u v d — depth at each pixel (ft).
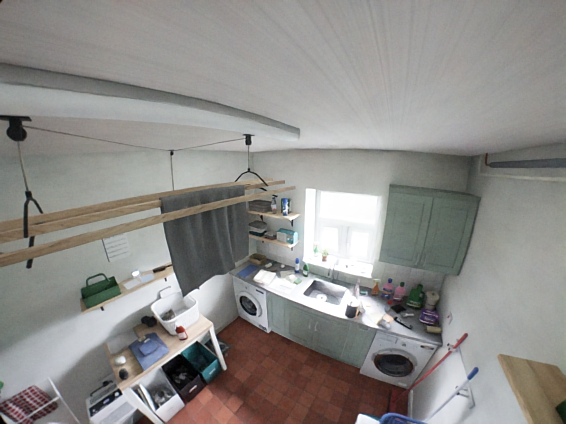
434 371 3.417
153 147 3.922
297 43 0.701
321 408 4.242
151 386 4.135
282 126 2.502
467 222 3.639
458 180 4.331
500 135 1.568
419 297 5.109
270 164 7.927
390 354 4.414
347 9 0.462
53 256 2.518
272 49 0.752
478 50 0.489
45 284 2.346
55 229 0.970
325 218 8.146
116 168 3.663
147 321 4.244
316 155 6.740
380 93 1.223
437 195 3.971
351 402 4.336
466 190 4.242
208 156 6.256
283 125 2.519
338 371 5.581
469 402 1.762
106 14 0.349
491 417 1.287
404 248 4.740
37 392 1.722
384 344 4.634
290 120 2.364
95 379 2.978
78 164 2.858
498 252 2.408
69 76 0.570
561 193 1.217
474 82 0.733
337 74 1.006
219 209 2.619
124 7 0.348
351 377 5.267
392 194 4.654
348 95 1.356
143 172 4.336
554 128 0.927
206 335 6.832
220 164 6.799
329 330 5.777
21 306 1.915
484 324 2.268
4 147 1.268
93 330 3.161
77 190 2.913
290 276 7.574
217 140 3.976
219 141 4.166
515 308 1.669
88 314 3.105
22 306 1.930
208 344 6.658
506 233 2.256
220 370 5.433
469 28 0.401
